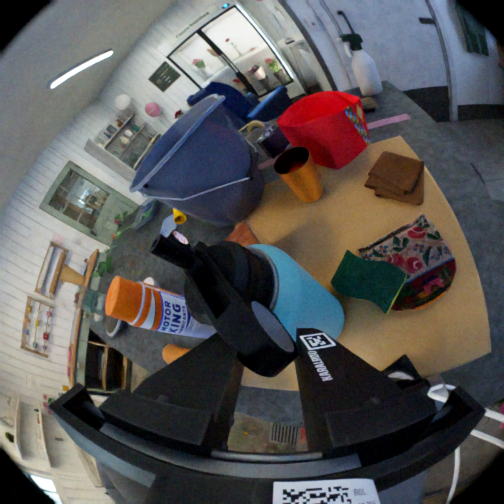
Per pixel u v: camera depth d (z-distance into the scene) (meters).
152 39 1.575
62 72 0.706
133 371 2.037
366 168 0.372
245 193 0.455
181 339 0.480
